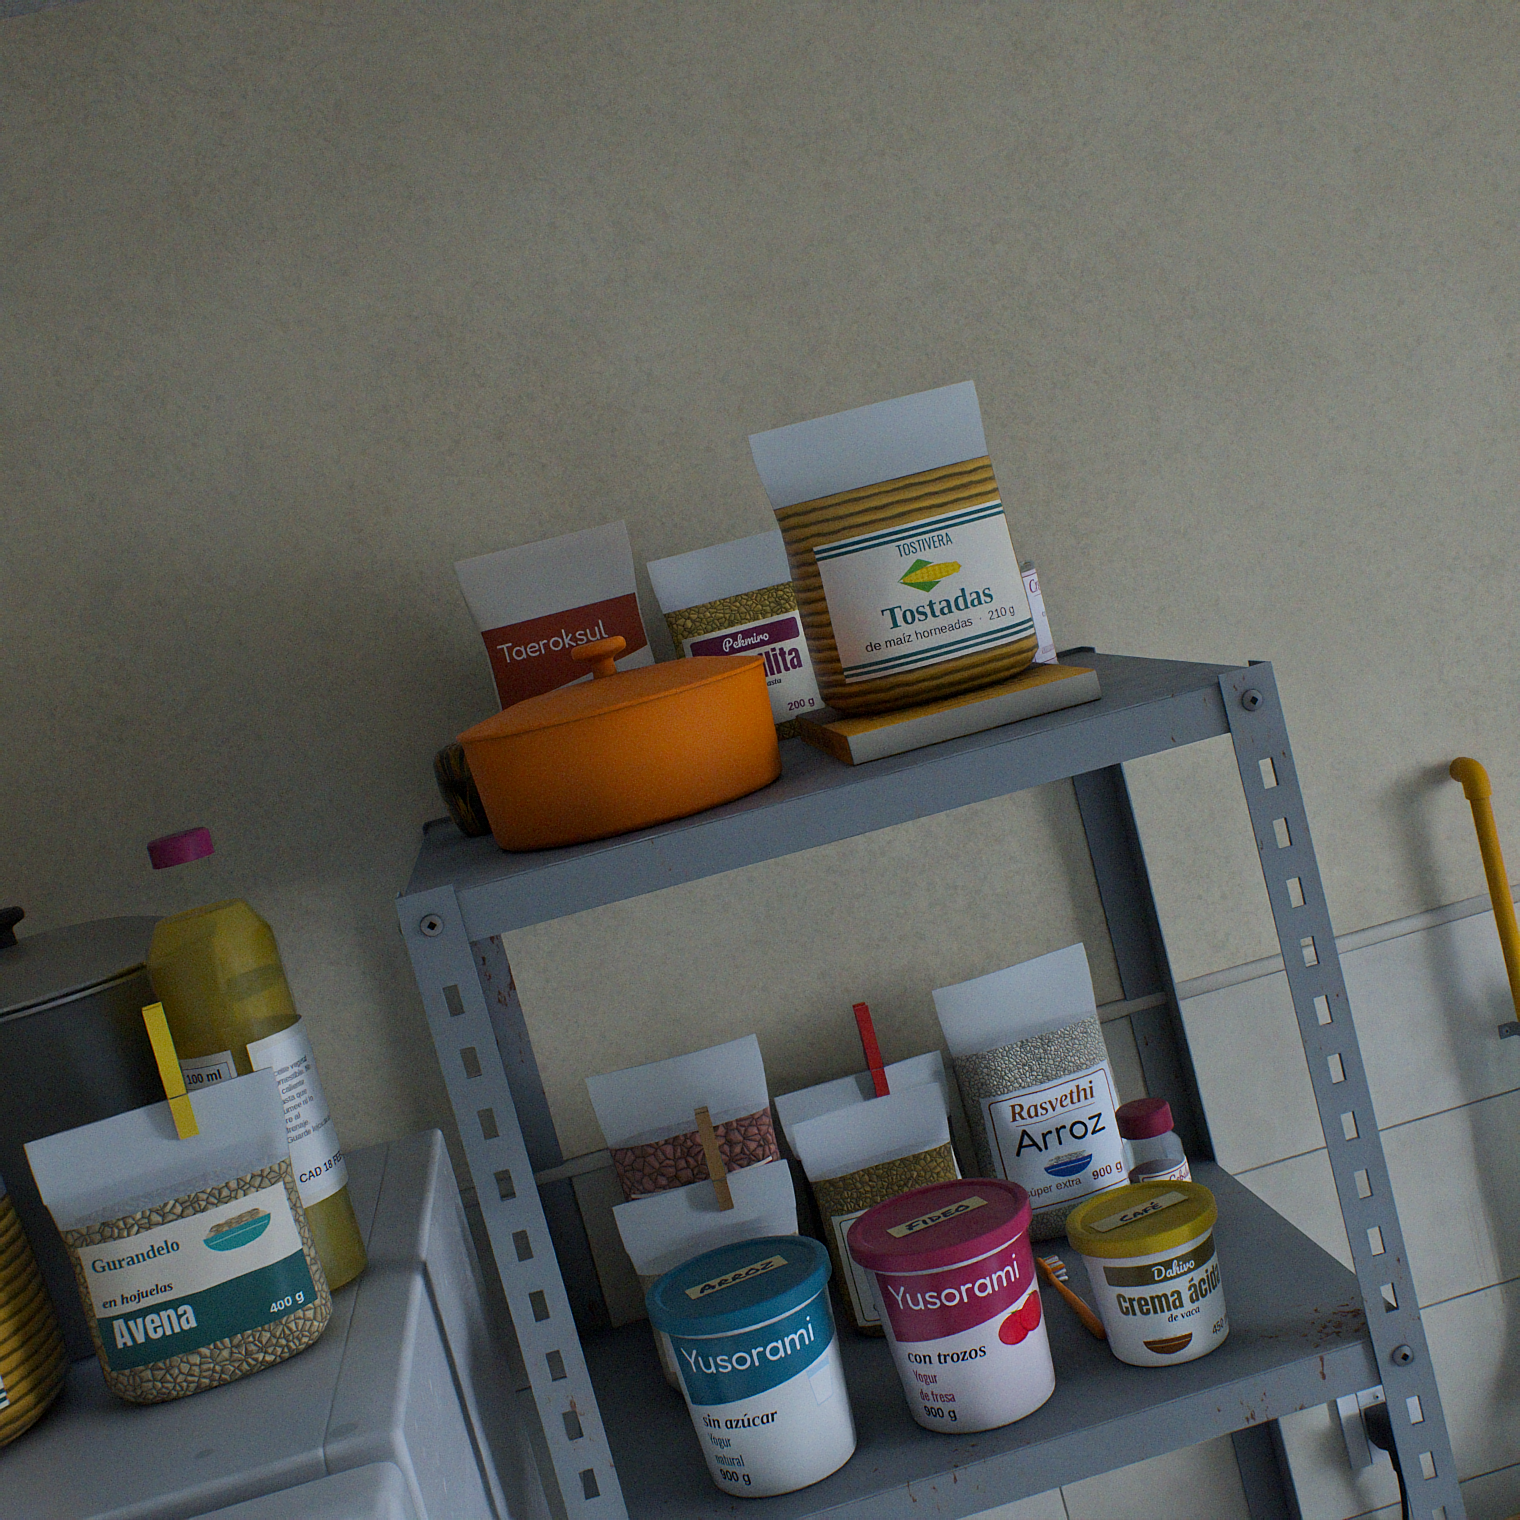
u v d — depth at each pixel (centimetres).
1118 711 119.3
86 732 150.0
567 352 152.5
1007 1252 124.6
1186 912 162.7
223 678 151.0
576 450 153.2
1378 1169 123.6
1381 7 159.0
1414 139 160.2
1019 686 126.5
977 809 159.7
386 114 149.4
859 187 154.5
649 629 155.0
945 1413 125.6
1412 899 165.2
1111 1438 122.8
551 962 156.0
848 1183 142.4
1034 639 132.6
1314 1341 126.0
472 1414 123.3
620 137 151.8
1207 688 119.9
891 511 129.0
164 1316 105.5
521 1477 140.5
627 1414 141.5
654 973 157.2
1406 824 164.7
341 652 152.0
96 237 147.3
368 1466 92.7
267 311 149.4
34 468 148.0
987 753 118.4
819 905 158.6
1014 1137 151.7
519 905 115.4
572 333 152.5
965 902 160.1
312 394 150.3
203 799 151.5
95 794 150.4
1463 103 160.5
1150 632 160.5
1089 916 161.6
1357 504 161.9
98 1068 117.1
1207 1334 127.7
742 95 152.8
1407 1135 166.8
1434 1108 167.0
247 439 149.9
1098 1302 130.0
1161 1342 127.3
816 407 155.4
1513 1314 169.4
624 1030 157.2
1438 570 163.3
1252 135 158.4
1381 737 163.8
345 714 152.4
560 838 120.4
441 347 151.3
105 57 146.4
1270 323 159.8
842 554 128.5
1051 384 157.8
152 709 150.5
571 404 152.9
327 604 151.6
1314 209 159.5
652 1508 126.5
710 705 120.4
